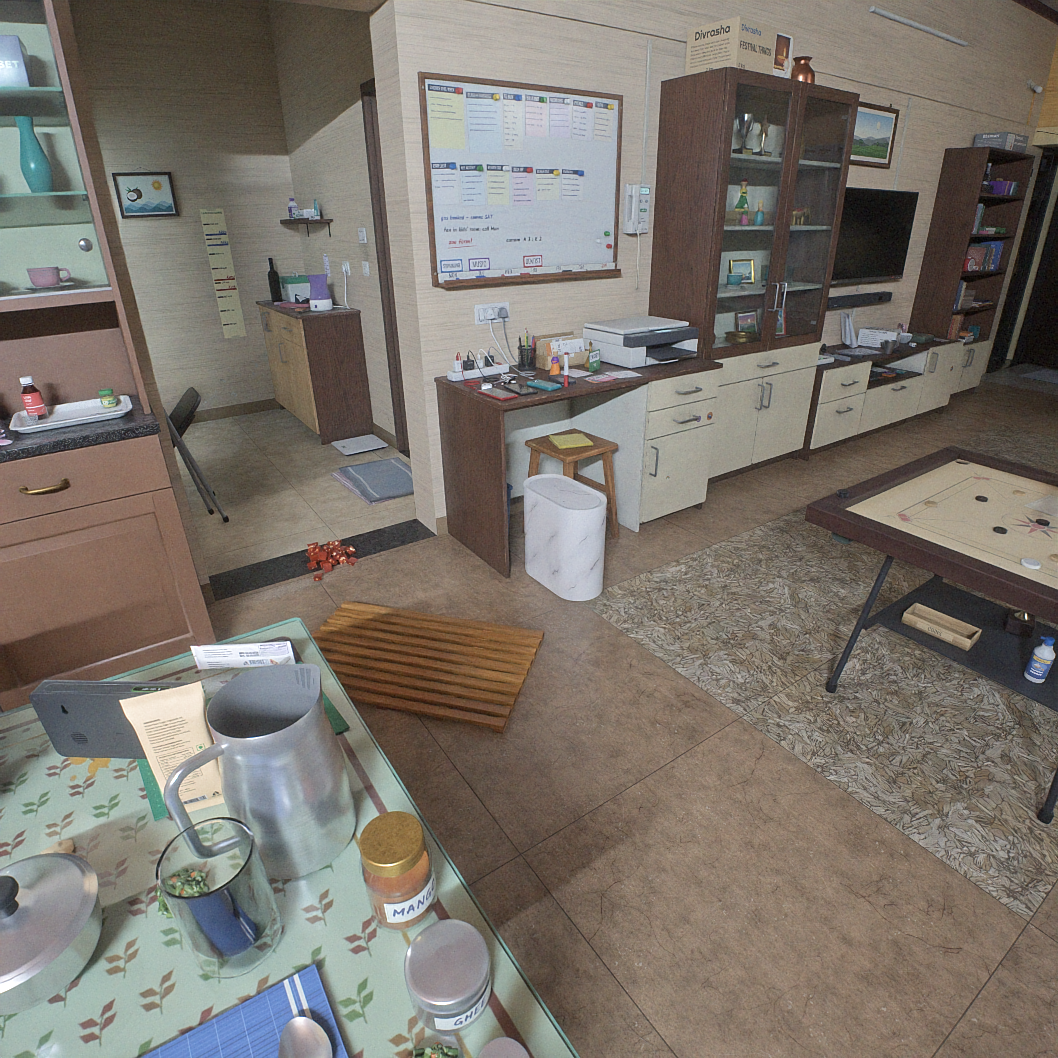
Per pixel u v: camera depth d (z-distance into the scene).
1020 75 4.478
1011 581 1.321
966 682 1.988
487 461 2.496
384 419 4.181
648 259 3.117
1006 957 1.220
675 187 2.881
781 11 3.006
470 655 2.134
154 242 4.204
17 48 1.478
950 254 4.415
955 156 4.213
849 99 2.953
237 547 2.912
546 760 1.742
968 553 1.480
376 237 3.527
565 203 2.729
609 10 2.511
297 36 3.771
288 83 4.105
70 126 1.619
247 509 3.299
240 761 0.563
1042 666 1.560
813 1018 1.141
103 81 3.730
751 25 2.536
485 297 2.691
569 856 1.472
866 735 1.796
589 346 2.802
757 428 3.468
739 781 1.661
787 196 2.949
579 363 2.872
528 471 2.871
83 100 1.726
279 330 4.337
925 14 3.623
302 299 4.215
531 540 2.551
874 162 3.830
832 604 2.414
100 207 1.844
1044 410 4.821
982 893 1.348
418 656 2.132
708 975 1.221
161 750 0.637
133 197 4.037
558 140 2.601
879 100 3.678
